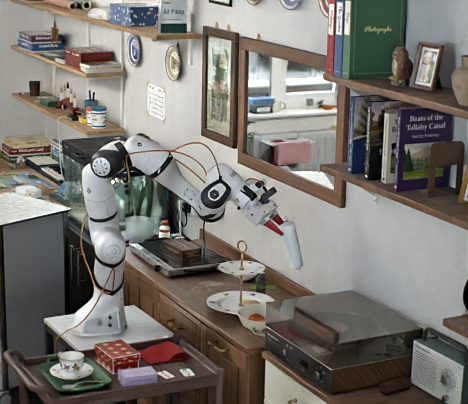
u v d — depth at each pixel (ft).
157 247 16.087
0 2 22.515
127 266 15.880
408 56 11.490
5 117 23.112
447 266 11.840
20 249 17.015
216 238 16.471
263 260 15.485
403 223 12.482
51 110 21.024
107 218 13.936
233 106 15.693
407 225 12.418
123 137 19.019
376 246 13.000
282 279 14.820
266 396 12.850
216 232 16.710
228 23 15.748
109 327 14.177
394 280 12.738
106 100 20.212
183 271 15.236
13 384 17.375
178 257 15.651
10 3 22.609
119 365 12.792
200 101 16.779
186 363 13.135
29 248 17.141
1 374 17.221
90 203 13.840
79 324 13.813
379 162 11.814
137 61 18.575
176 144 17.687
